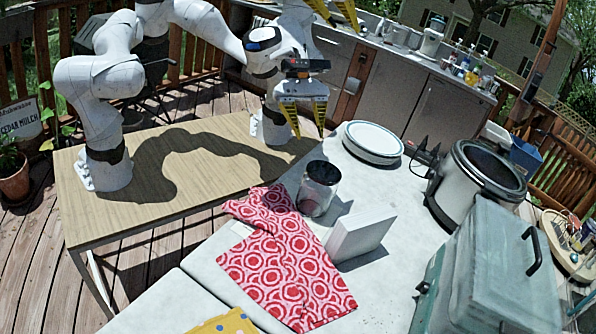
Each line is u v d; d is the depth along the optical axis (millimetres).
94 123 649
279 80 1014
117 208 733
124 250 1265
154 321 424
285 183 803
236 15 2809
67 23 1473
